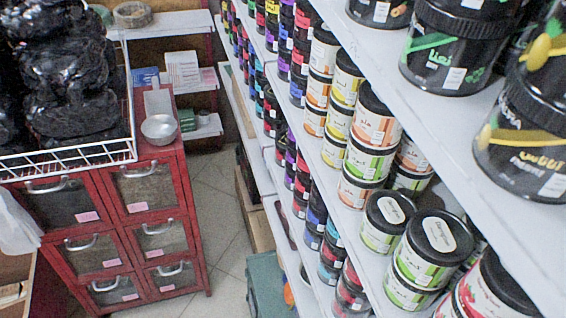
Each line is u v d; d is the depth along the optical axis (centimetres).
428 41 38.7
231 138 258.9
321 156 74.8
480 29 35.7
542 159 29.3
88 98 96.7
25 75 91.1
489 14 34.7
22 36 91.3
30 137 104.2
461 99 41.3
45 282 152.2
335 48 64.4
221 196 230.9
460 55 37.8
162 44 198.2
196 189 233.6
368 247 61.8
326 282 89.1
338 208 67.7
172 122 118.2
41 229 123.0
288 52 86.5
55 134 99.1
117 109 102.9
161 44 198.0
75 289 152.0
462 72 39.1
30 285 140.9
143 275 158.7
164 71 209.2
